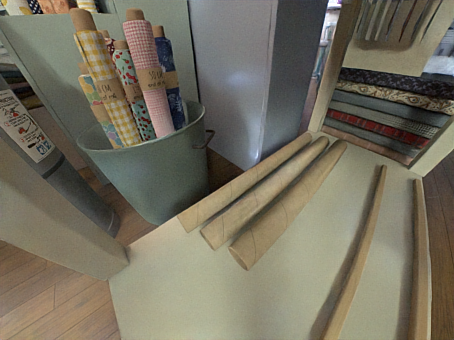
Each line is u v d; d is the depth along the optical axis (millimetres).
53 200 134
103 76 245
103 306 323
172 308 189
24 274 358
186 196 467
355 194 351
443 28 803
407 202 318
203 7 467
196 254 256
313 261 237
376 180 388
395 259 221
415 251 222
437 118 370
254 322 176
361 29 1095
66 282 357
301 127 1206
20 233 106
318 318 173
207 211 291
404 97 416
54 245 133
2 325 257
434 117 375
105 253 187
